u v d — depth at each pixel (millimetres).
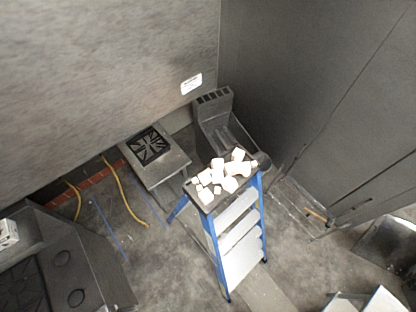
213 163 1072
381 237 2217
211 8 741
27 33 477
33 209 1311
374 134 1693
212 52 888
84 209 2713
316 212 2745
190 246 2516
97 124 760
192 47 803
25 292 1538
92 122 741
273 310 2214
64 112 652
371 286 2338
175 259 2443
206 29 789
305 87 1967
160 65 765
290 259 2462
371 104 1591
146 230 2599
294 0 1627
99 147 837
